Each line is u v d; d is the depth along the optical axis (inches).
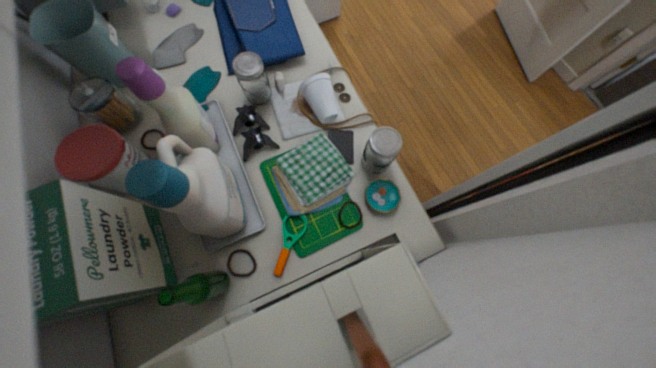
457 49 77.59
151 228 20.75
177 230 22.42
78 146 19.34
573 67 71.55
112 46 23.68
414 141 66.69
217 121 25.97
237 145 25.31
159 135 25.45
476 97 71.85
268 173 24.26
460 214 21.01
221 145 25.09
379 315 8.30
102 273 14.29
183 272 21.29
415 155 65.35
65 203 13.97
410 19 81.27
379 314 8.31
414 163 64.60
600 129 14.36
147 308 20.34
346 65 74.47
